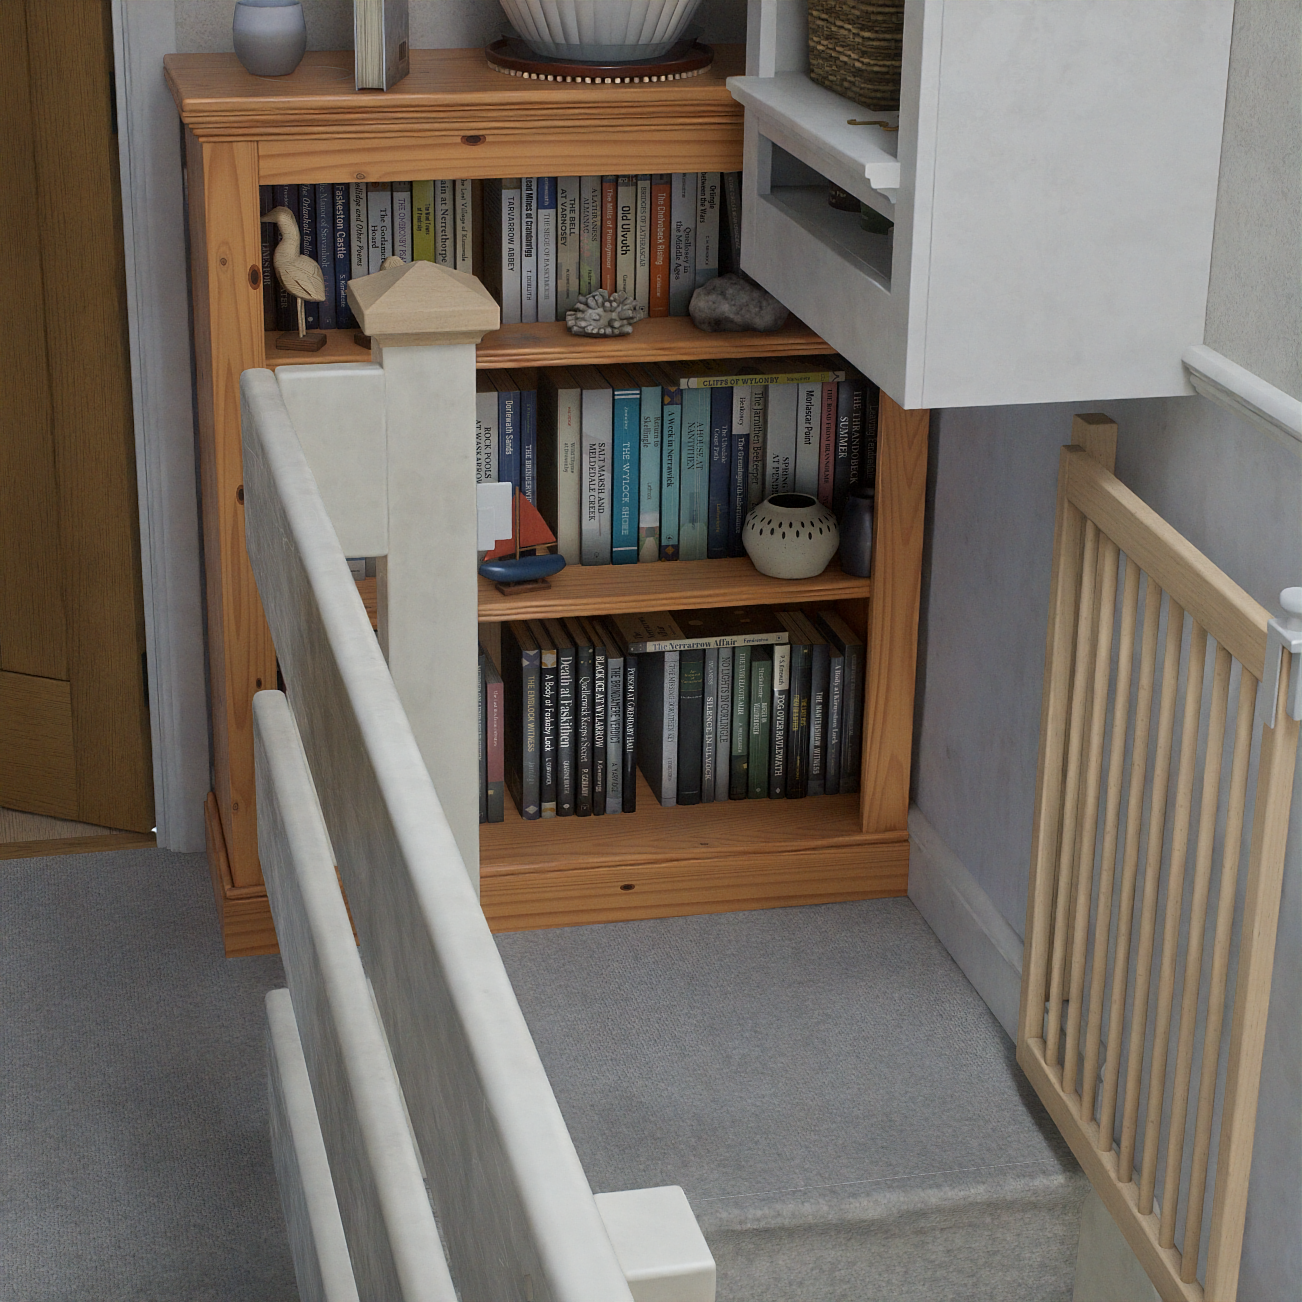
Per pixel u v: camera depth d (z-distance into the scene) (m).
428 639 2.673
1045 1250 2.977
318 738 2.030
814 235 2.790
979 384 2.539
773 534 3.379
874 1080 3.105
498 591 3.357
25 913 3.467
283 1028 2.718
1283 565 2.446
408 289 2.550
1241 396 2.455
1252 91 2.443
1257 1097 2.413
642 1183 2.892
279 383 2.545
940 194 2.463
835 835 3.518
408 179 3.083
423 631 2.669
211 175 3.030
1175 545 2.501
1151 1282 2.788
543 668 3.474
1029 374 2.547
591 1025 3.215
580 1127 2.997
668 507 3.448
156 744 3.602
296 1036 2.703
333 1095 2.106
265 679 3.258
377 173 3.073
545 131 3.095
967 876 3.341
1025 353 2.539
